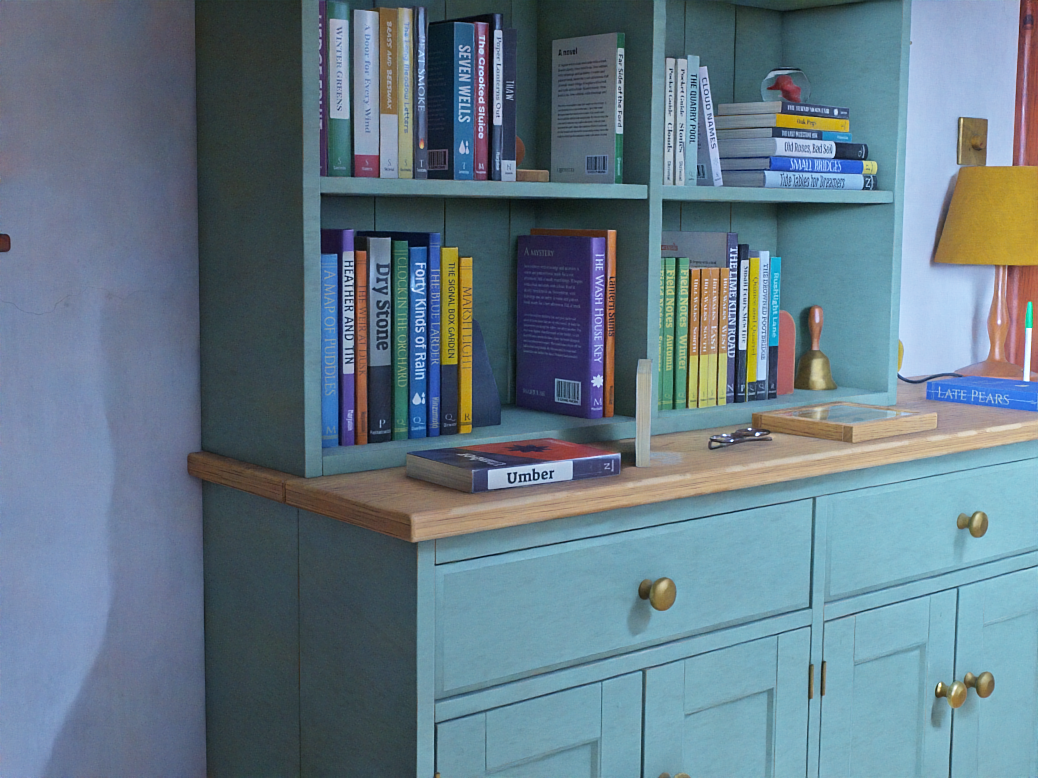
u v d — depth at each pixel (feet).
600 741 5.348
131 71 5.499
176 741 5.876
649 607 5.439
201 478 5.696
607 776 5.383
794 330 7.194
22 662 5.442
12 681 5.425
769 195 6.673
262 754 5.598
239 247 5.478
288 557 5.354
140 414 5.648
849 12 7.381
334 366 5.435
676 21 7.211
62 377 5.437
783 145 6.773
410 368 5.649
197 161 5.682
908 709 6.600
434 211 6.393
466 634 4.896
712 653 5.688
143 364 5.637
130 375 5.607
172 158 5.636
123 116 5.496
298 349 5.207
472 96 5.705
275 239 5.277
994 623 6.978
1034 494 7.049
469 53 5.675
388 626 4.888
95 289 5.487
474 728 4.957
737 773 5.890
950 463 6.583
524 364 6.577
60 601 5.514
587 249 6.218
